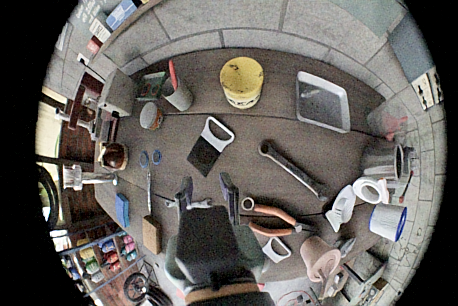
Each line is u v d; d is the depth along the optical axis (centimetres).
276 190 24.6
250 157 25.9
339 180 23.6
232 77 21.9
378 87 25.2
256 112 27.1
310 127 25.9
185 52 32.9
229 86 21.7
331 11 12.7
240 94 21.2
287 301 81.0
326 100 26.2
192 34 26.3
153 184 26.5
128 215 25.6
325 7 12.6
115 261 46.6
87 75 11.4
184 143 27.2
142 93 30.2
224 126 26.6
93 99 39.9
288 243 22.7
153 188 26.3
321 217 22.8
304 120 24.6
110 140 28.0
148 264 95.9
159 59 33.4
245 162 25.8
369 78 24.9
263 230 22.3
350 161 23.9
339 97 25.9
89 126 17.8
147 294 66.7
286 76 27.9
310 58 28.5
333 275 61.7
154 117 24.7
